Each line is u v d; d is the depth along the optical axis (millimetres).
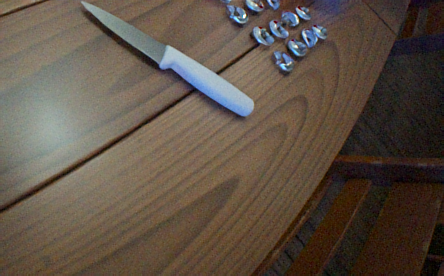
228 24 416
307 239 1034
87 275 215
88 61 329
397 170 390
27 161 257
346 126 365
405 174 379
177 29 386
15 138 265
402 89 1750
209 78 334
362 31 512
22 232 223
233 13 432
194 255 240
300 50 409
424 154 1457
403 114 1606
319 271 325
